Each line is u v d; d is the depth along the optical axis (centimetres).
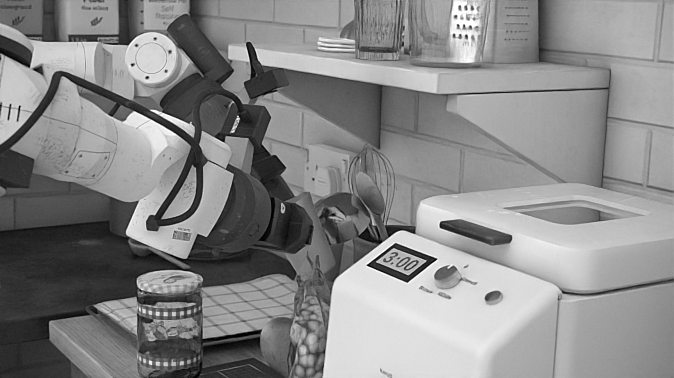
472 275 96.8
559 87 128.0
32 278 187.4
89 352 151.4
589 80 130.4
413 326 94.9
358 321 102.1
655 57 126.3
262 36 207.7
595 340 93.2
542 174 144.1
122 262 199.8
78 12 211.7
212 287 174.8
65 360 234.5
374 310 99.9
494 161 152.3
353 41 147.2
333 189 180.2
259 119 115.4
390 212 175.3
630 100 130.1
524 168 147.1
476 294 93.9
